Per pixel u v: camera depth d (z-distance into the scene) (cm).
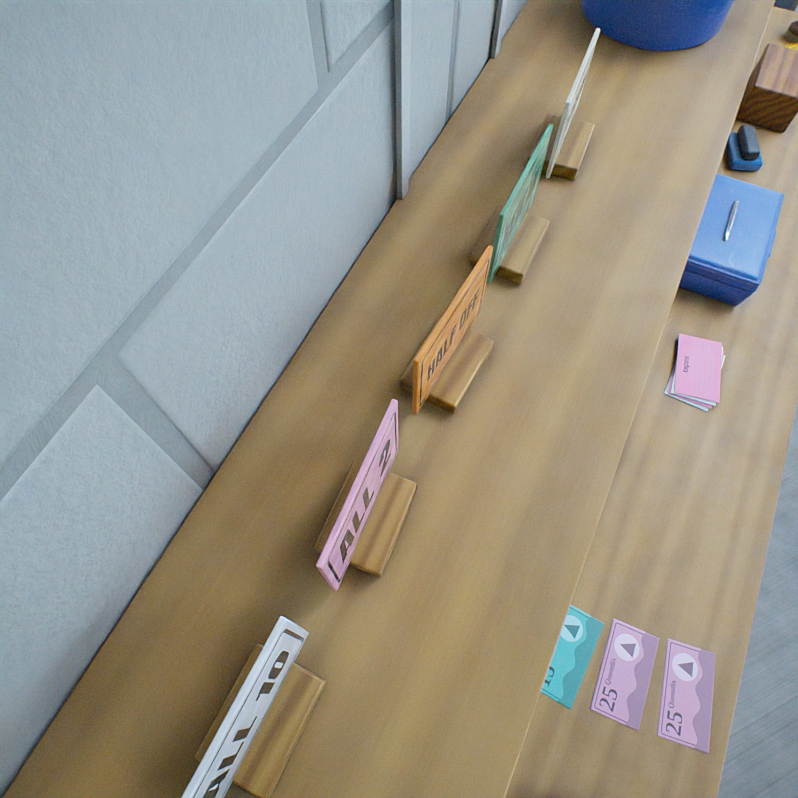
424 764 35.1
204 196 30.3
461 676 37.2
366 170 47.8
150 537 39.4
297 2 31.0
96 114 22.5
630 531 91.7
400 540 41.2
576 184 56.6
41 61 19.8
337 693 36.9
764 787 151.2
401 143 50.2
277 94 32.6
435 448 44.3
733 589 87.6
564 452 44.0
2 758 33.9
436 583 39.8
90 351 27.2
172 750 35.6
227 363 39.5
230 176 31.7
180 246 30.2
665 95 62.3
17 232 21.5
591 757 78.1
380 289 51.2
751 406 101.3
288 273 42.4
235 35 27.8
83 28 20.7
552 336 48.7
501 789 34.5
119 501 34.4
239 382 42.2
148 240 27.8
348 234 49.7
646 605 86.7
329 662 37.7
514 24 68.3
